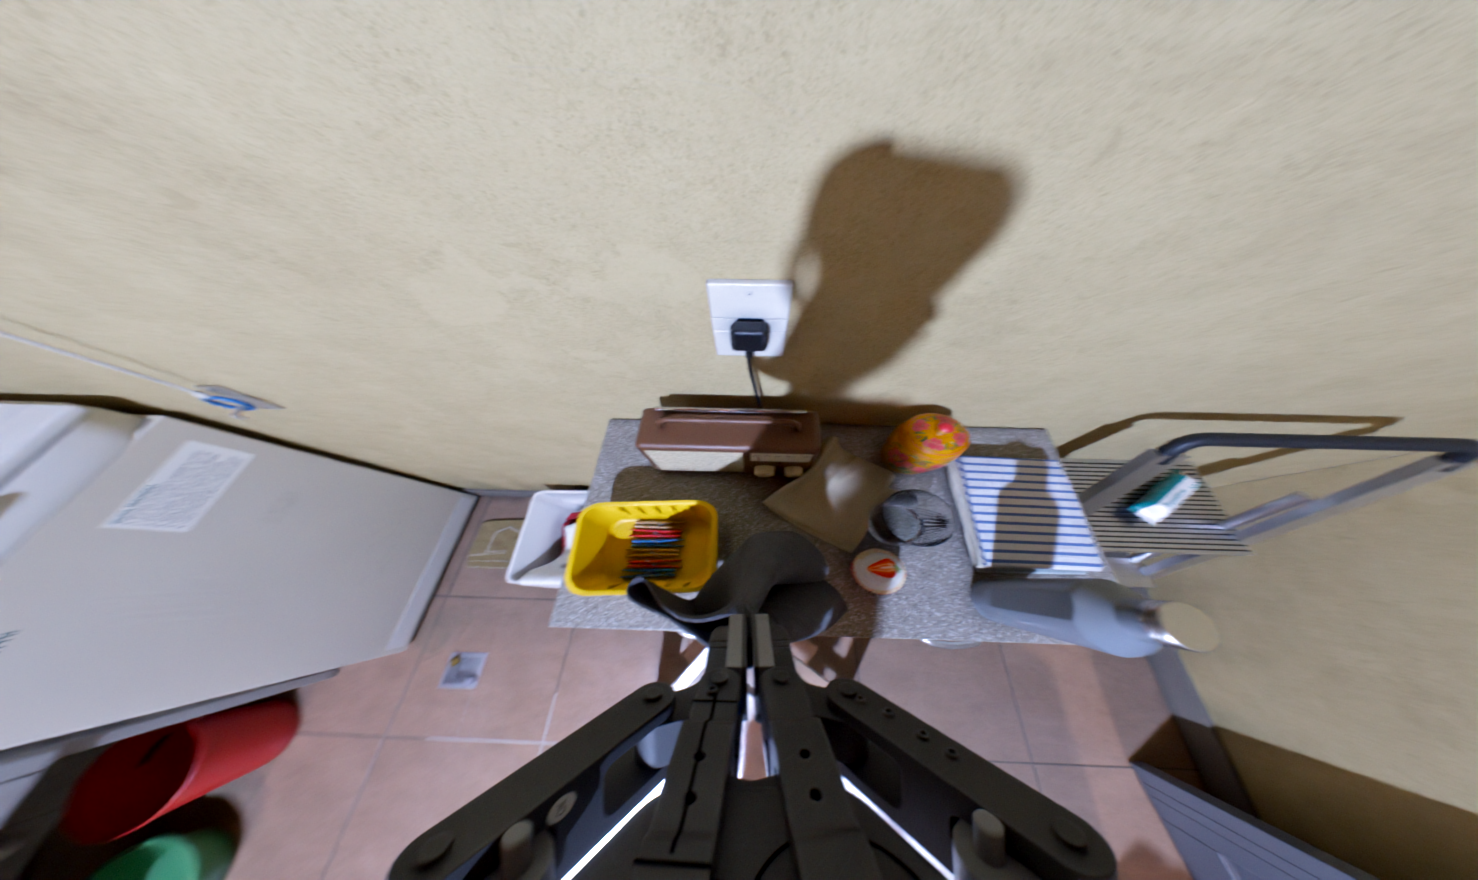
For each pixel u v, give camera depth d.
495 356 0.460
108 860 0.843
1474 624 0.629
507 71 0.191
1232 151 0.216
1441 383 0.455
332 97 0.204
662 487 0.571
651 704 0.099
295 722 1.044
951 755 0.081
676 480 0.577
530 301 0.360
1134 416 0.575
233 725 0.930
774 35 0.175
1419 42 0.171
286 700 1.079
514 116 0.210
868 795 0.091
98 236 0.300
